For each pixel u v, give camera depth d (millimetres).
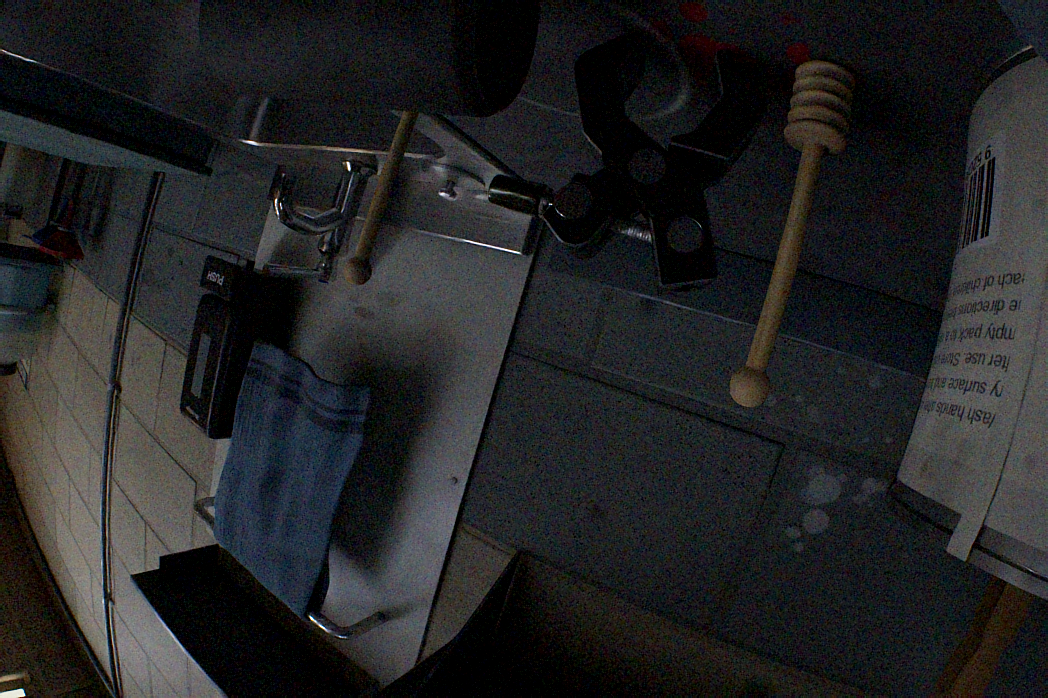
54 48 330
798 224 135
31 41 301
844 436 385
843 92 127
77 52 356
